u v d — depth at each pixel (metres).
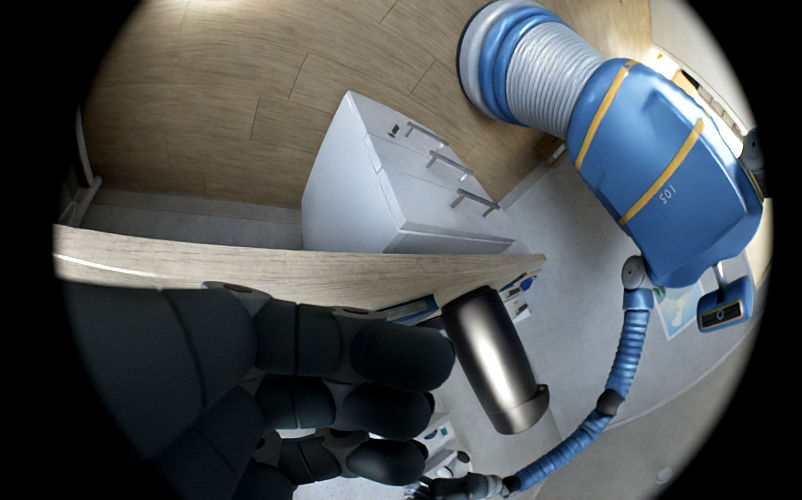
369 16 0.386
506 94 0.548
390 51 0.516
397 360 0.050
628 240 0.865
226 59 0.290
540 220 1.406
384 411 0.052
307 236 0.703
